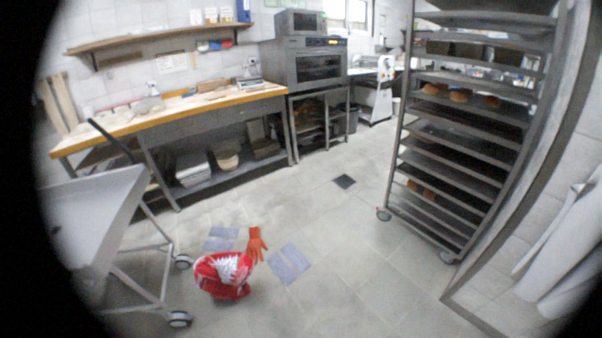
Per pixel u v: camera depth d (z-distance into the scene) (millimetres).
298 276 977
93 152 950
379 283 927
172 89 1585
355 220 1382
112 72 1109
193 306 715
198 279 654
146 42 1268
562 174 321
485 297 555
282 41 1542
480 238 808
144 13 1157
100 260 296
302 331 689
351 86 3263
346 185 1763
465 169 777
